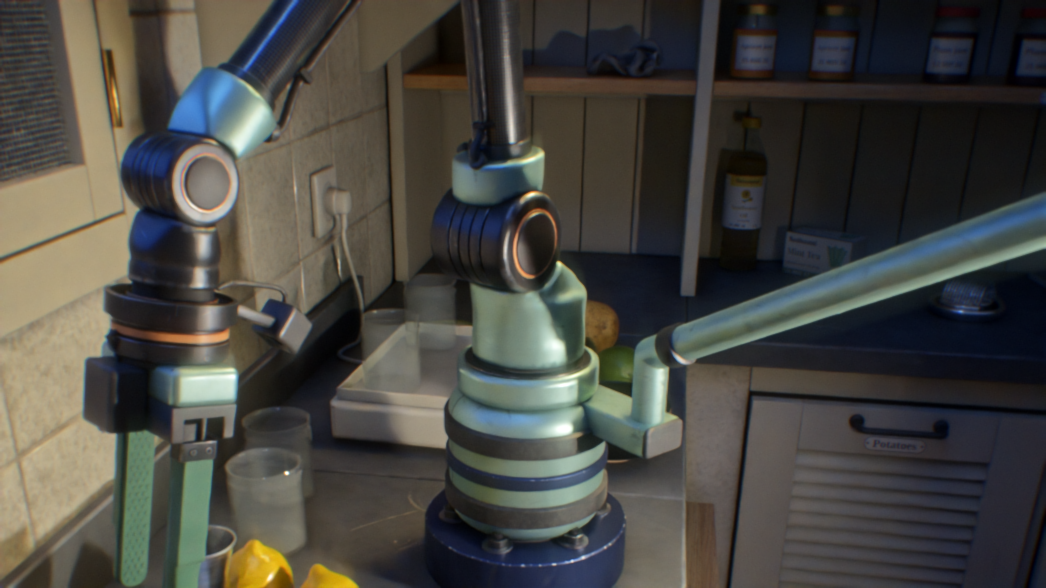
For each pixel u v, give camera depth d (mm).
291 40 543
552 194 1907
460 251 723
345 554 898
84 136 773
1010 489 1495
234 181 530
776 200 1846
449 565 827
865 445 1503
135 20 865
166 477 937
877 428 1453
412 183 1708
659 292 1687
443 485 1024
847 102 1749
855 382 1489
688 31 1754
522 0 1776
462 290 1688
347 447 1107
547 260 736
